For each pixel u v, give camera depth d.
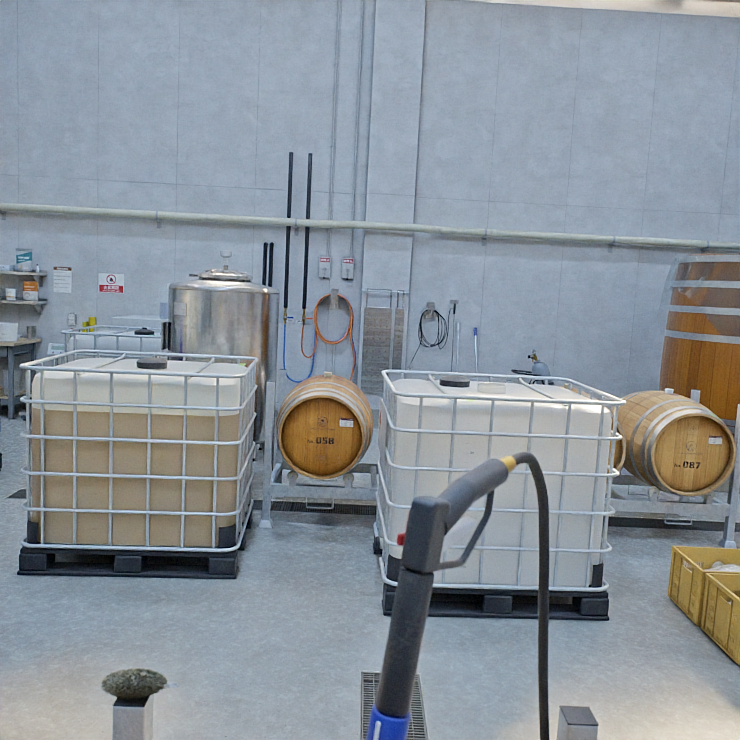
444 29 8.342
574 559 3.792
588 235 8.528
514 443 3.694
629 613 3.916
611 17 8.349
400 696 0.775
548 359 8.805
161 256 8.605
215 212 8.553
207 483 4.044
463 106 8.445
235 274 5.626
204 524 4.070
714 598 3.646
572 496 3.747
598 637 3.619
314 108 8.428
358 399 5.012
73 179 8.489
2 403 8.124
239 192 8.529
